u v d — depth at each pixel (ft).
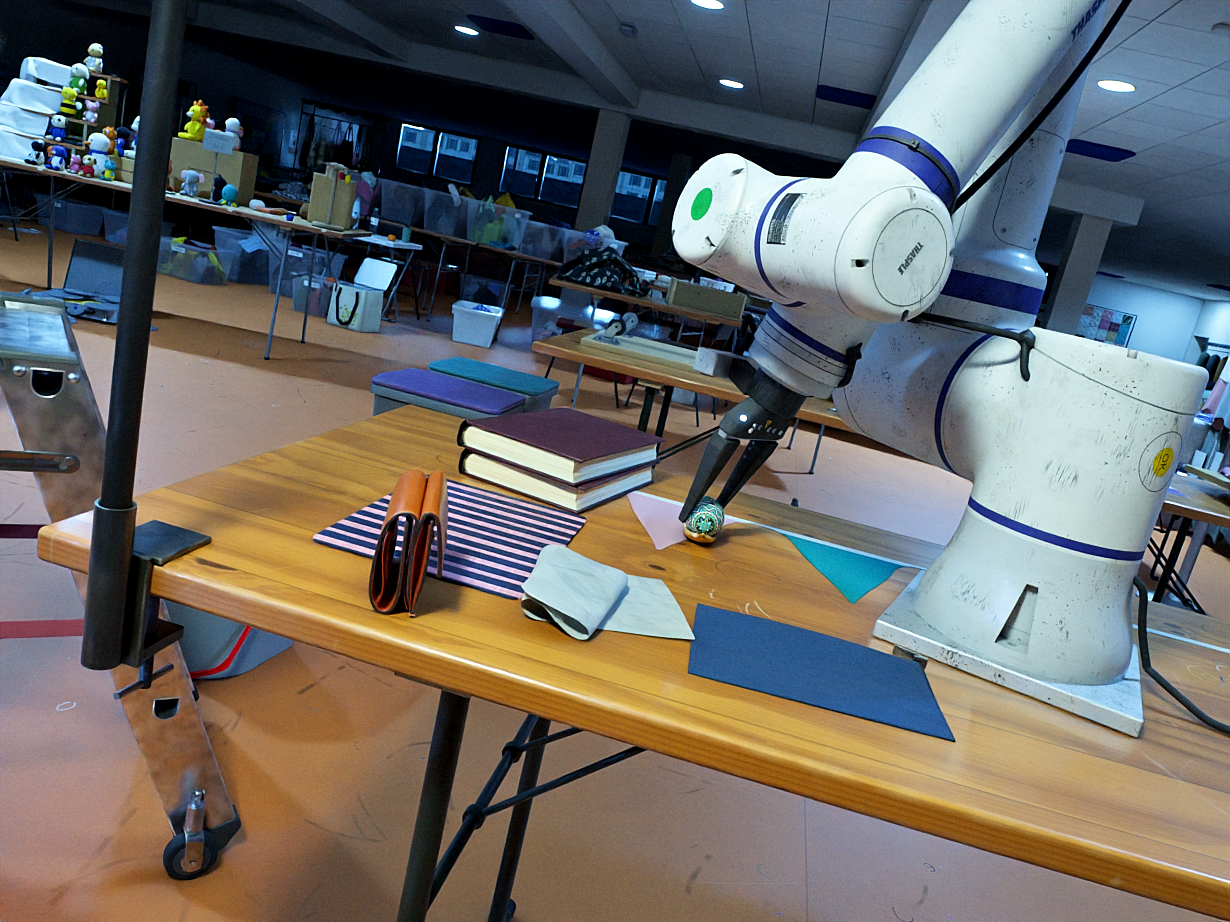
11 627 3.962
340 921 4.494
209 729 5.750
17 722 5.371
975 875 6.067
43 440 3.709
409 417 4.138
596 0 24.901
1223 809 2.159
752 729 2.041
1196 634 3.584
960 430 2.883
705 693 2.160
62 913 4.144
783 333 2.909
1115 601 2.639
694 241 2.623
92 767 5.151
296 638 2.129
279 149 69.575
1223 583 16.619
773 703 2.188
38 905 4.154
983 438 2.803
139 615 2.174
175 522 2.423
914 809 1.929
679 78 33.404
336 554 2.463
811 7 21.006
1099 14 2.870
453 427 4.142
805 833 6.118
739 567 3.126
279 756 5.652
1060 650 2.593
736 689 2.217
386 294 31.089
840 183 2.315
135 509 2.080
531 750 4.224
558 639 2.266
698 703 2.104
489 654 2.107
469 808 3.178
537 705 2.045
